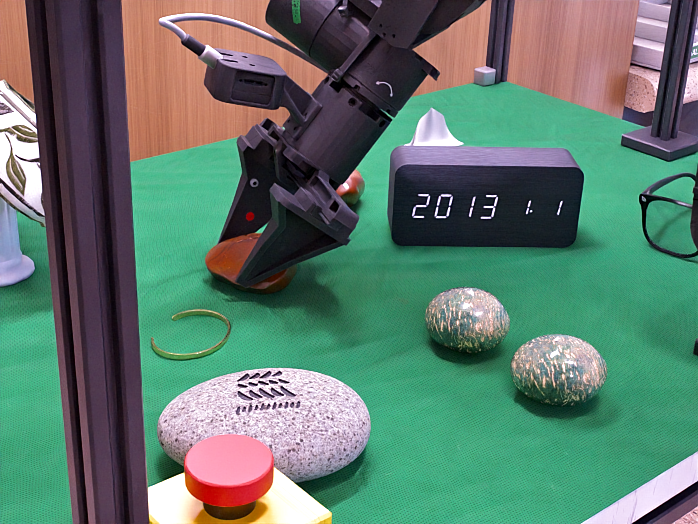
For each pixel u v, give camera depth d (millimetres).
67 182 318
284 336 760
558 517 596
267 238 767
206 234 905
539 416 683
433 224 891
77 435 366
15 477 610
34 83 317
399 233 893
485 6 1573
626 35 1714
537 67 1652
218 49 765
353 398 633
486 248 900
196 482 488
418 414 680
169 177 1013
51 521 578
